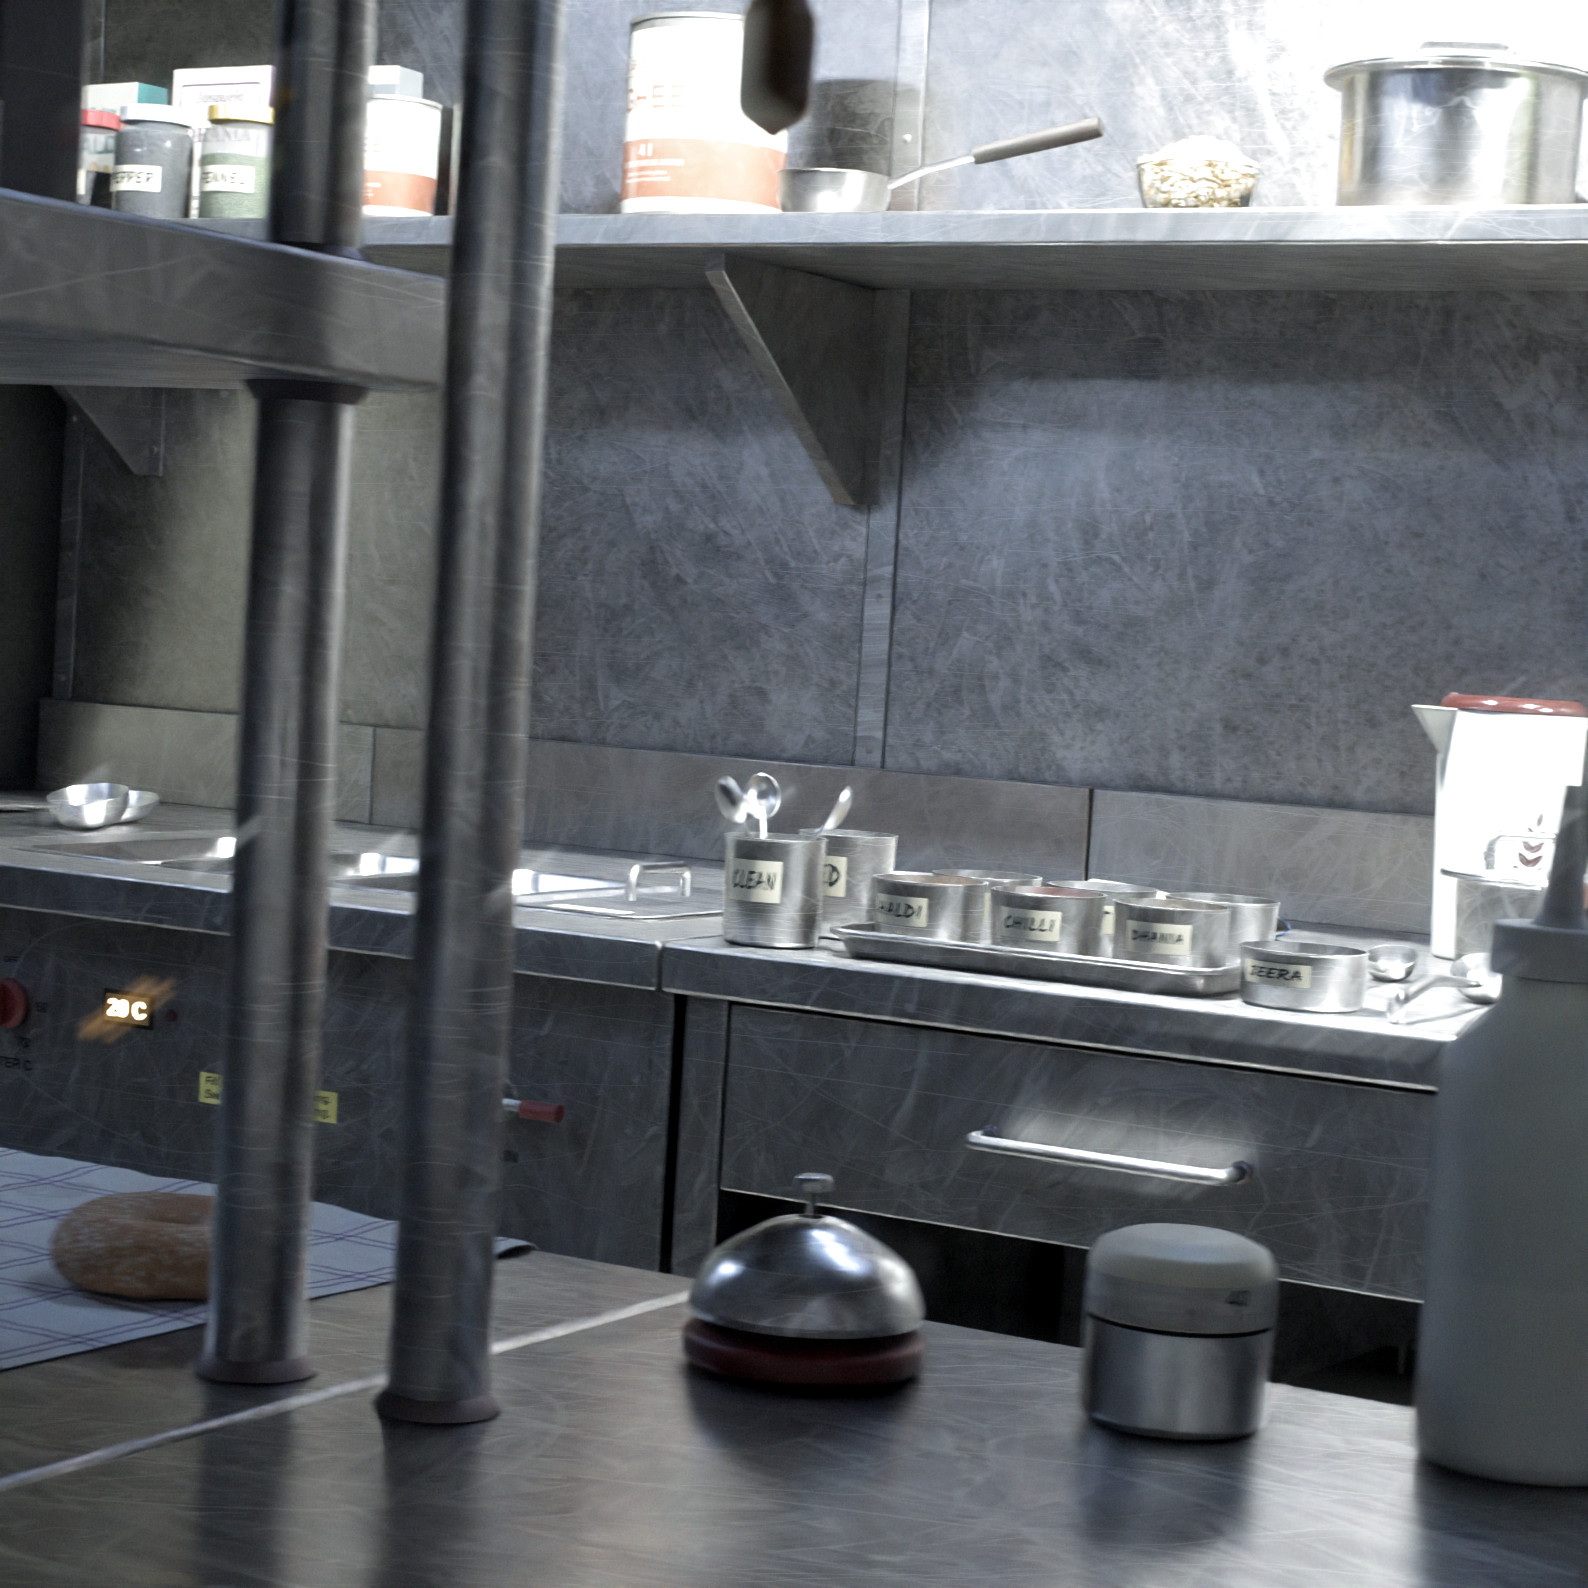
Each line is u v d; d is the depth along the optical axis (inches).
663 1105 102.89
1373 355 122.80
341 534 41.89
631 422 139.26
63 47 42.40
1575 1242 40.39
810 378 129.23
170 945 113.35
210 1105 112.59
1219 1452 41.61
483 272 39.88
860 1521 37.37
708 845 136.40
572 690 140.98
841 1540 36.54
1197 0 126.10
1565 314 119.15
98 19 153.55
